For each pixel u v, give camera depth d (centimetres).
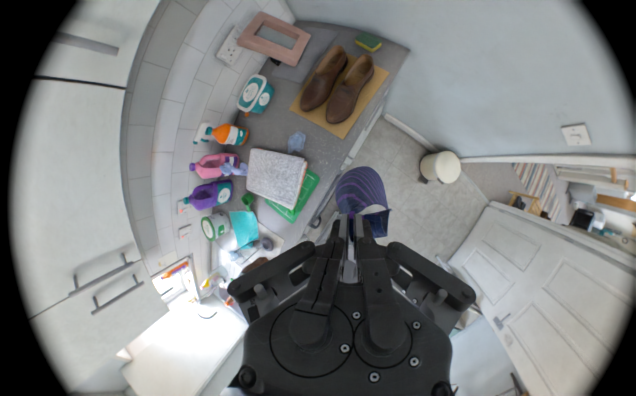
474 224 116.5
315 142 51.7
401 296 5.1
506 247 65.0
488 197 105.2
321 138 50.9
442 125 68.4
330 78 39.9
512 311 34.5
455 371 45.0
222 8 13.8
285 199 55.9
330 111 44.0
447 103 48.1
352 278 72.0
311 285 5.5
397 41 32.2
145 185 28.1
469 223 118.3
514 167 84.4
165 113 24.5
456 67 26.5
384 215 24.2
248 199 59.3
